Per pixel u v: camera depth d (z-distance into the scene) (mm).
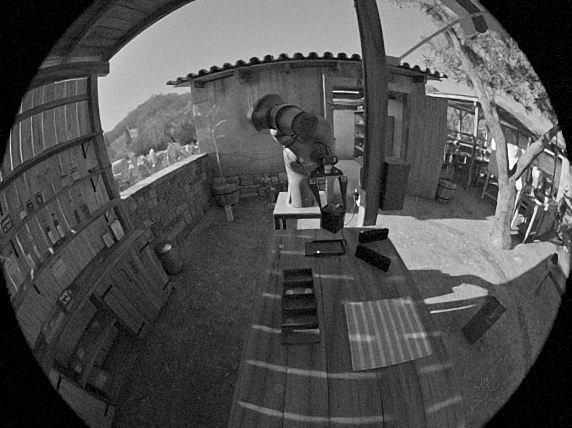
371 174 846
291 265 772
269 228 2754
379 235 846
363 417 246
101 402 335
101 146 1026
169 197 2282
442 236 2146
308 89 2745
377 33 498
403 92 2548
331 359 413
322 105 2870
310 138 631
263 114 796
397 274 653
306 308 525
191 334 1300
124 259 1099
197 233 2759
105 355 818
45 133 421
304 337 454
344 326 502
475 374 544
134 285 1161
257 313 573
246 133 3198
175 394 795
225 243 2491
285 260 802
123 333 1091
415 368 325
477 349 726
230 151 3382
